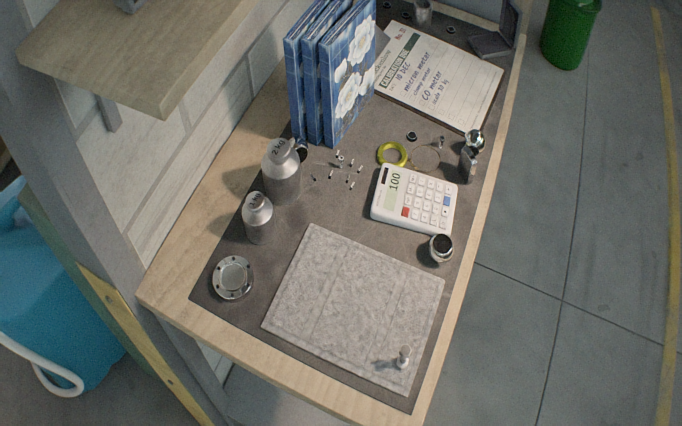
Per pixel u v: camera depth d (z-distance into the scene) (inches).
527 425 59.73
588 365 63.15
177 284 32.21
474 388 63.05
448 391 63.10
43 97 19.91
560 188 79.17
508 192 79.05
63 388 62.25
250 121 39.36
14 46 17.28
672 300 66.91
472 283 71.05
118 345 64.39
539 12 105.08
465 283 31.60
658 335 64.16
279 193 34.04
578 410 59.95
